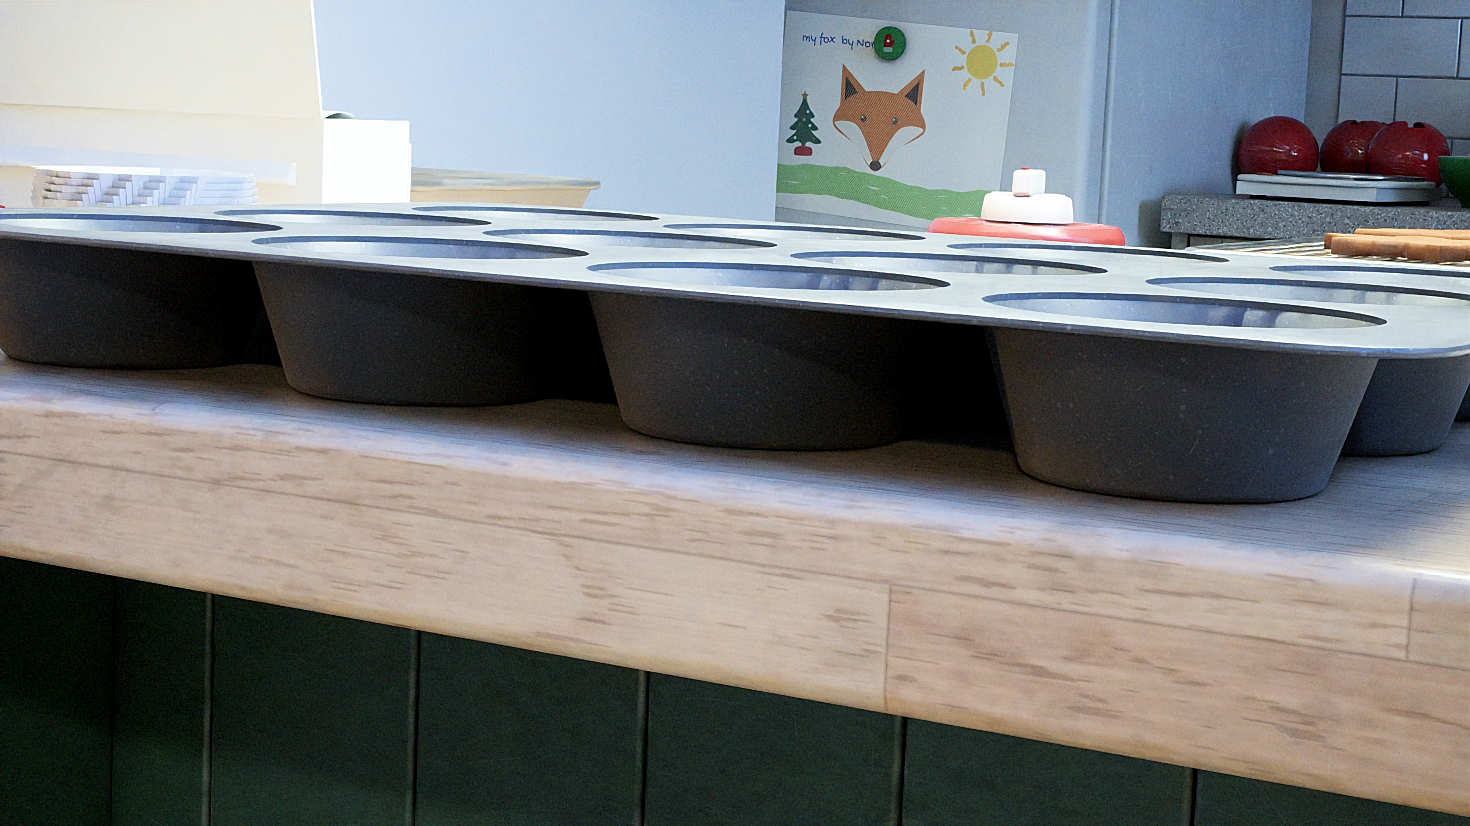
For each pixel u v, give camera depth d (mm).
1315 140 2931
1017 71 2584
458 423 522
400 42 1960
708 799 789
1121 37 2608
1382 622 398
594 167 2226
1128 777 715
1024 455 475
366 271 533
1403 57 3160
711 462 481
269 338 676
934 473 480
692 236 683
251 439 516
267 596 518
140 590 906
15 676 872
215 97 1051
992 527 433
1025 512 436
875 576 444
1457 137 3135
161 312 589
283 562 514
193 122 1063
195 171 823
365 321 538
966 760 741
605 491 472
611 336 510
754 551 457
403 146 1074
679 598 466
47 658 885
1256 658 409
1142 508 447
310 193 1033
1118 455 454
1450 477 507
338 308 539
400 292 534
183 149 1067
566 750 815
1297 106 3155
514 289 543
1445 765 395
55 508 546
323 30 1876
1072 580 425
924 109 2641
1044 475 469
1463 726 393
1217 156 2909
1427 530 436
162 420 529
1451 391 536
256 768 884
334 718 864
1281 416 449
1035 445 468
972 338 569
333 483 506
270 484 514
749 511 456
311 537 510
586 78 2200
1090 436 456
